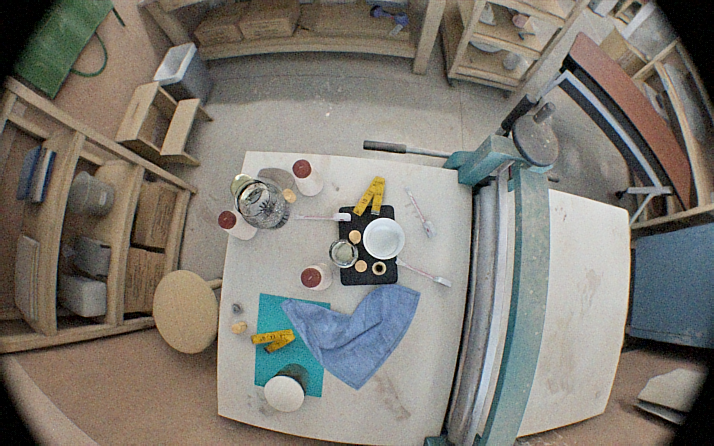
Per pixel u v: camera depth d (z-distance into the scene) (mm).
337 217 570
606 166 1480
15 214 502
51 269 533
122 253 932
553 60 1635
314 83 1607
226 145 1560
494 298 485
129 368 668
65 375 418
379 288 578
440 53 1632
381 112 1560
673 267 878
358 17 1361
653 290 1039
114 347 767
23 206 546
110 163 1006
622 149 1101
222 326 582
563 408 515
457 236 599
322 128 1553
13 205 485
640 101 793
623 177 1464
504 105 1558
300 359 566
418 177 622
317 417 545
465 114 1549
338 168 630
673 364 669
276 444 536
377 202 601
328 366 562
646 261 1149
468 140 1521
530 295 367
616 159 1488
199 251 1464
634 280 1340
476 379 481
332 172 629
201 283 839
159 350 921
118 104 1042
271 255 604
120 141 1087
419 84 1588
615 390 685
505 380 348
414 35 1411
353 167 629
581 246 584
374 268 567
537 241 380
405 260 595
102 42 726
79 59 647
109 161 1008
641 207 1119
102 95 900
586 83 979
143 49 1069
